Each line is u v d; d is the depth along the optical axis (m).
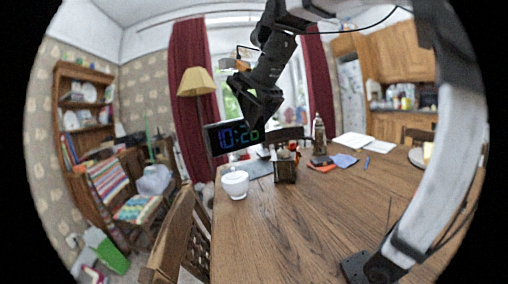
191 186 0.433
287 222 0.346
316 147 0.794
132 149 1.260
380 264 0.068
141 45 1.426
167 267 0.137
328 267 0.174
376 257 0.077
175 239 0.213
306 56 1.873
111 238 0.522
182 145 1.653
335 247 0.219
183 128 1.694
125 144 1.218
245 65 0.295
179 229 0.249
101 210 0.516
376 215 0.257
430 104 0.816
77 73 0.484
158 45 1.506
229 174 0.503
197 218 1.302
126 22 1.130
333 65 2.155
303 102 3.107
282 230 0.318
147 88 1.573
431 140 0.397
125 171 0.949
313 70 1.924
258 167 0.763
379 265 0.068
